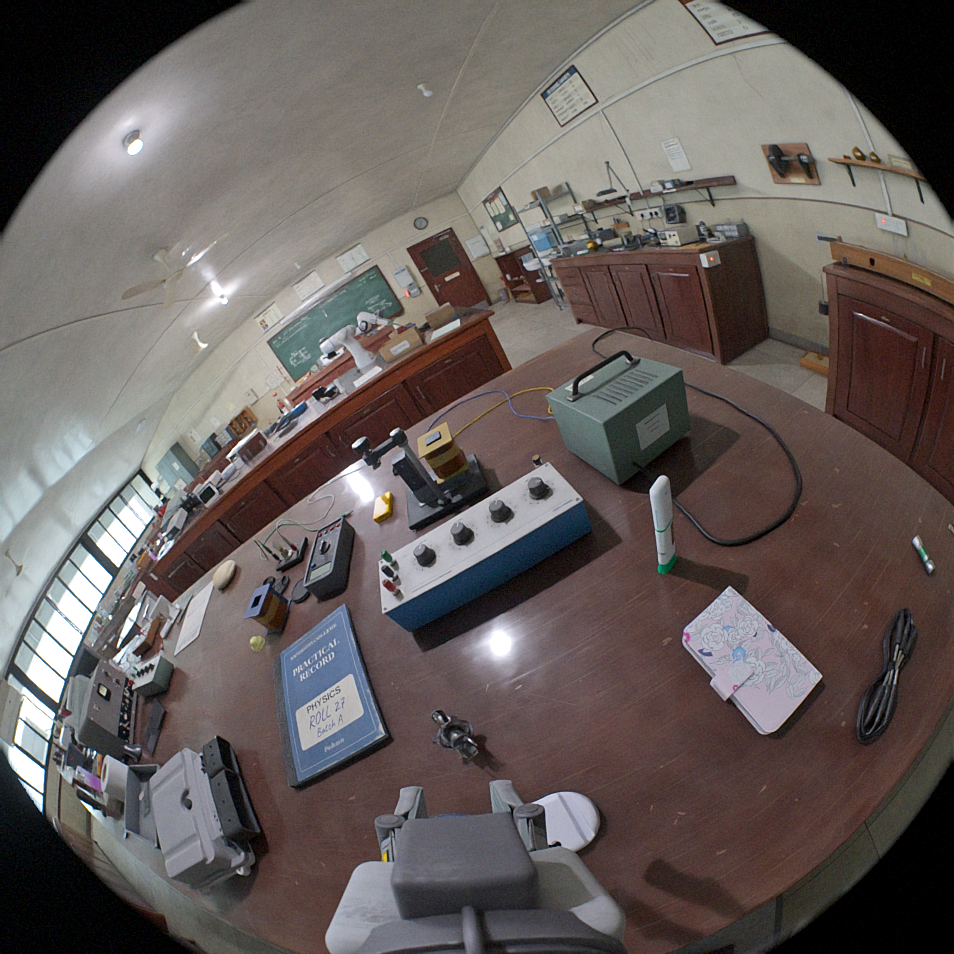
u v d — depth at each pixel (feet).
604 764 0.784
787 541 0.957
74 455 8.304
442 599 1.458
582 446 1.732
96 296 3.434
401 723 1.189
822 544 0.846
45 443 4.822
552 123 7.020
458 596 1.474
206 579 3.503
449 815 0.644
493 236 19.321
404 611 1.439
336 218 12.542
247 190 5.275
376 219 16.867
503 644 1.297
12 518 3.674
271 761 1.200
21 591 4.745
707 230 5.921
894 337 1.688
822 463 1.040
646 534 1.352
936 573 0.367
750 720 0.636
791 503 1.023
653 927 0.244
